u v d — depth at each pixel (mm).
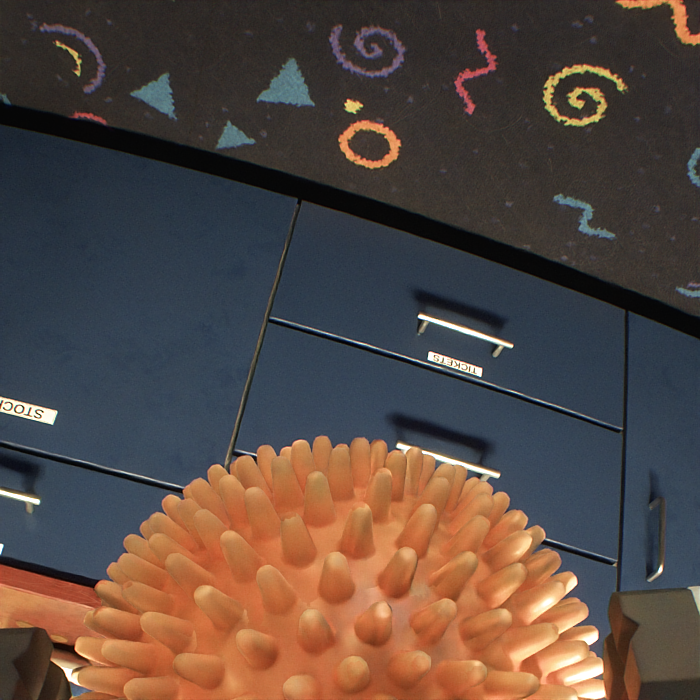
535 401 1514
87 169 1445
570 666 129
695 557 1487
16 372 1295
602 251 1648
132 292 1386
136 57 1402
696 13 1161
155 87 1458
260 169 1607
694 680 104
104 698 131
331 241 1514
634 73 1284
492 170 1524
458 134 1465
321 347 1436
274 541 121
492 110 1406
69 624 1273
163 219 1446
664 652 107
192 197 1475
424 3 1242
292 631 113
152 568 127
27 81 1466
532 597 124
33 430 1273
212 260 1441
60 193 1416
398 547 120
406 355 1471
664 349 1625
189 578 117
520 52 1293
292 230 1526
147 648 121
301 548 115
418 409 1442
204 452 1327
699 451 1565
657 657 107
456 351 1499
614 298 1718
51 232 1387
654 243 1601
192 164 1576
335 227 1526
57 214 1401
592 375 1558
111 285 1381
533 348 1544
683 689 105
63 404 1297
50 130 1530
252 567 117
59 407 1294
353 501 127
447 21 1265
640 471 1514
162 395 1340
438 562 121
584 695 135
